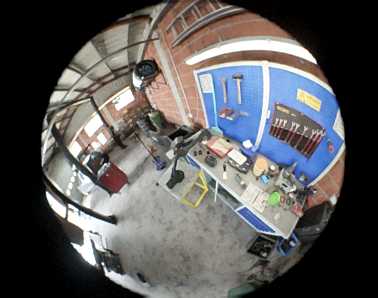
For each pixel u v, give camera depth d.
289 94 0.303
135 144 4.262
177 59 0.990
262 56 0.263
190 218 1.387
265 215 0.496
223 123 1.286
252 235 0.808
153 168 2.591
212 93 1.051
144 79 1.651
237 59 0.469
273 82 0.364
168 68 1.325
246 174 0.872
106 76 1.924
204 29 0.287
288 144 0.538
